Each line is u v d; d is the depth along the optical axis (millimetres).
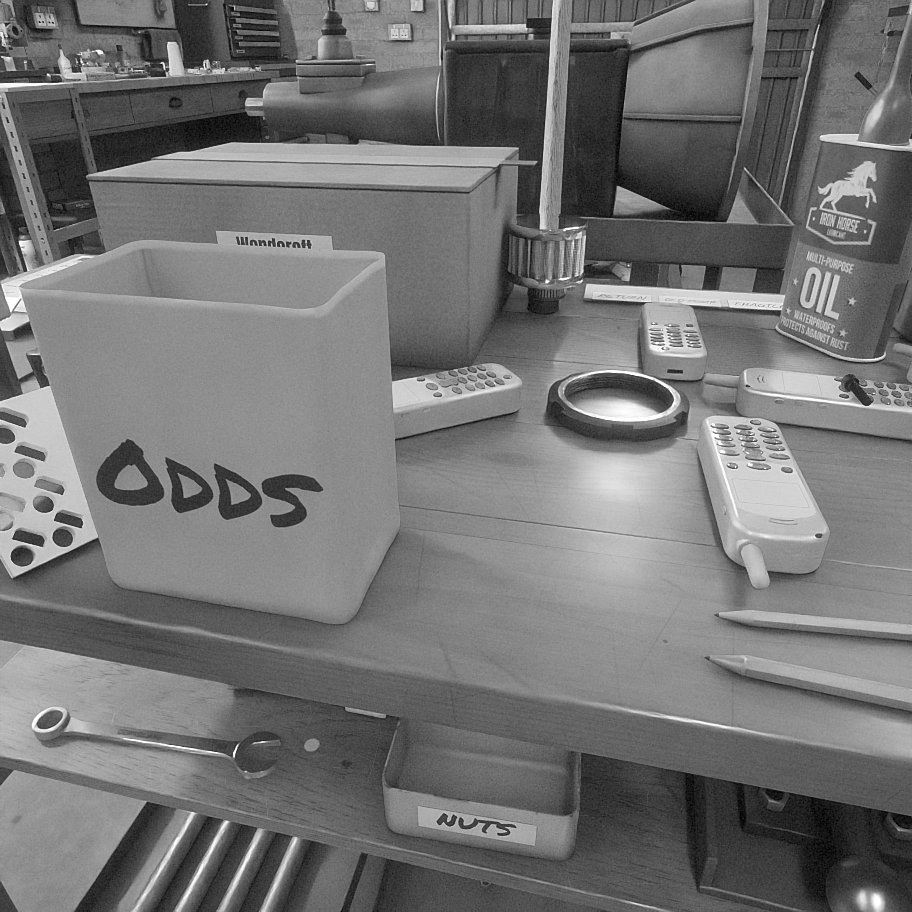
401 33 4484
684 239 802
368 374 309
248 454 286
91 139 3605
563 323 679
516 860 540
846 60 4054
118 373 282
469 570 357
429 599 338
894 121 525
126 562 335
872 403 468
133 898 869
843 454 456
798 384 495
